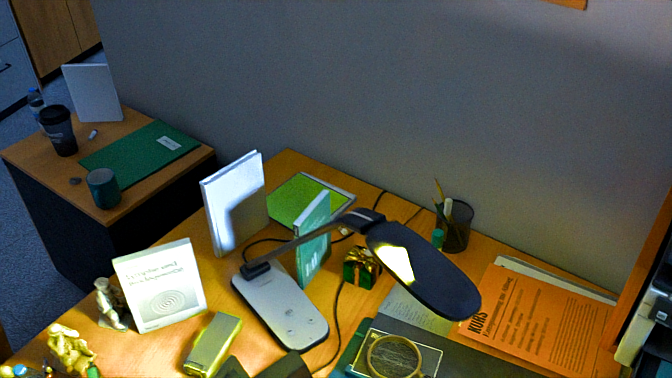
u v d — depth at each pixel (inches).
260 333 46.34
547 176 47.68
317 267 50.77
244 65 63.86
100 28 78.30
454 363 43.02
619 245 46.95
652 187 42.57
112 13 74.50
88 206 66.73
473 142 50.46
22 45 124.01
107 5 74.22
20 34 124.53
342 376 43.15
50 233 80.37
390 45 50.34
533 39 42.16
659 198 42.69
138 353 45.10
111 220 65.16
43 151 75.13
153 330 46.74
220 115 71.86
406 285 26.10
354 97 56.29
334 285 49.97
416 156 55.47
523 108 45.69
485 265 51.34
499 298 47.62
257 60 62.09
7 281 89.47
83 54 144.18
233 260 52.41
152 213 70.02
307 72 58.41
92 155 73.66
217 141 75.45
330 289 49.64
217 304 48.64
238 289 48.75
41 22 127.71
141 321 45.64
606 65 39.91
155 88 77.84
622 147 42.37
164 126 78.33
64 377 43.56
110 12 74.66
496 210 52.97
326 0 51.98
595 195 45.87
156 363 44.39
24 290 88.04
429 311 47.54
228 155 75.62
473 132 49.90
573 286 48.45
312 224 46.98
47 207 74.76
